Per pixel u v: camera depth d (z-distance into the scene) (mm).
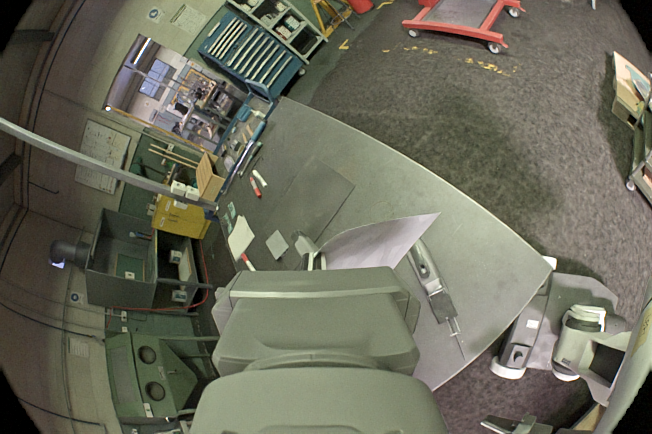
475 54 1214
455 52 1337
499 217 972
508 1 829
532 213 846
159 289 2718
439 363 336
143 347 1436
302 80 2643
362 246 240
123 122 1944
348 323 86
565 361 231
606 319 259
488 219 360
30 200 1149
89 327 1331
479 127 1141
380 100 1716
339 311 94
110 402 865
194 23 1758
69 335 993
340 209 599
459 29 1138
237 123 1428
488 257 343
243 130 1306
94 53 1122
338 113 1997
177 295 2610
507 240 326
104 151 1930
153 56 4144
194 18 1712
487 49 1145
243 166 1045
